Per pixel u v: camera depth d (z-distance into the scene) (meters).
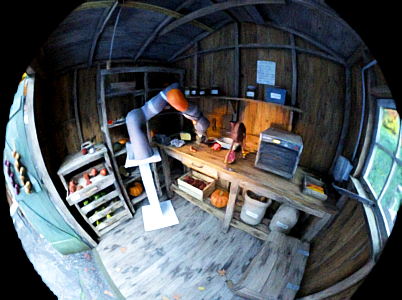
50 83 0.395
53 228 0.459
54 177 0.647
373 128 0.205
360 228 0.192
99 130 1.241
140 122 0.957
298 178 0.845
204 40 1.155
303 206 0.690
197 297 0.674
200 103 1.622
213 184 1.647
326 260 0.346
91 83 0.905
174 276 0.867
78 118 0.908
